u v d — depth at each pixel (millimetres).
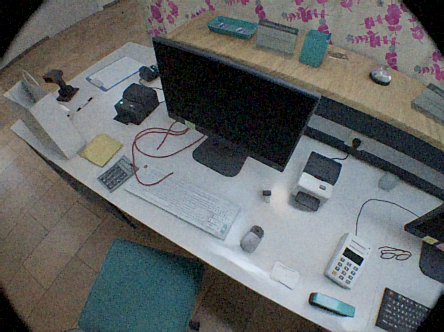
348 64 803
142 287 916
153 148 969
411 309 622
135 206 819
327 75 749
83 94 1160
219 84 648
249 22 892
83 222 1516
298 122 598
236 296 1309
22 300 1191
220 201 827
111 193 844
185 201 818
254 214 820
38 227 1472
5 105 2187
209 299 1295
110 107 1105
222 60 583
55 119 784
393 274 708
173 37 854
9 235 1418
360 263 679
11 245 1380
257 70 562
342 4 779
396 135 799
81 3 3190
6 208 1530
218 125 797
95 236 1468
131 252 985
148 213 807
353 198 870
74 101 1128
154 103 1074
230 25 920
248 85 595
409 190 899
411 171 872
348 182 910
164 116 1079
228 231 768
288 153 710
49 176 1706
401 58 796
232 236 772
